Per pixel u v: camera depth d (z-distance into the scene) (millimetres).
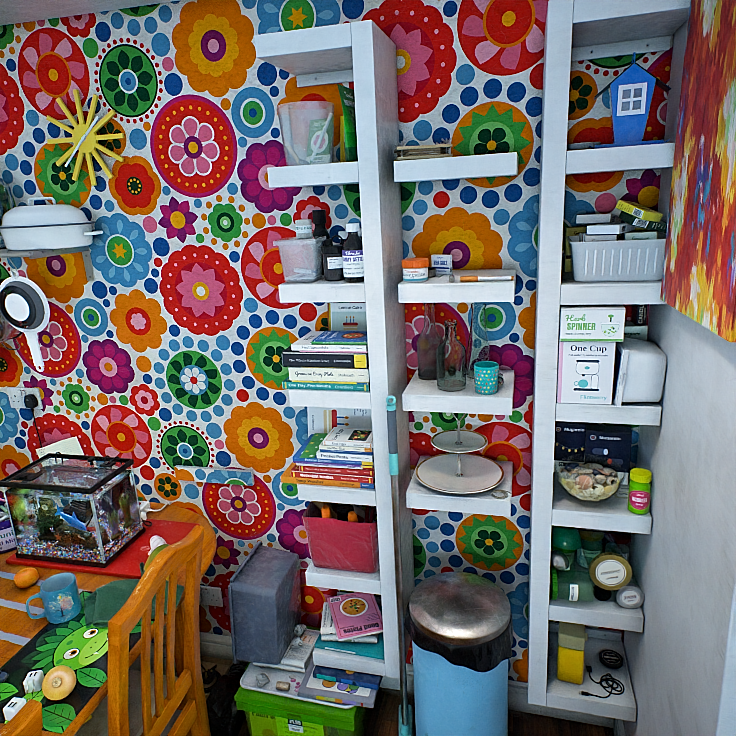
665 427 1464
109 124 1944
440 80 1655
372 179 1505
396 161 1497
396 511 1725
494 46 1598
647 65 1524
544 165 1395
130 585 1754
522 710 2163
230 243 1954
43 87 1966
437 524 2055
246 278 1975
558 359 1519
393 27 1648
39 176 2064
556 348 1507
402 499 1895
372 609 2084
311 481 1820
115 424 2289
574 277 1491
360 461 1757
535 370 1588
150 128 1912
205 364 2110
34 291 1947
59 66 1931
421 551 2102
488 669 1655
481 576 1878
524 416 1866
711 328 981
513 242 1727
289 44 1465
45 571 1875
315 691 1938
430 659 1706
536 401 1559
